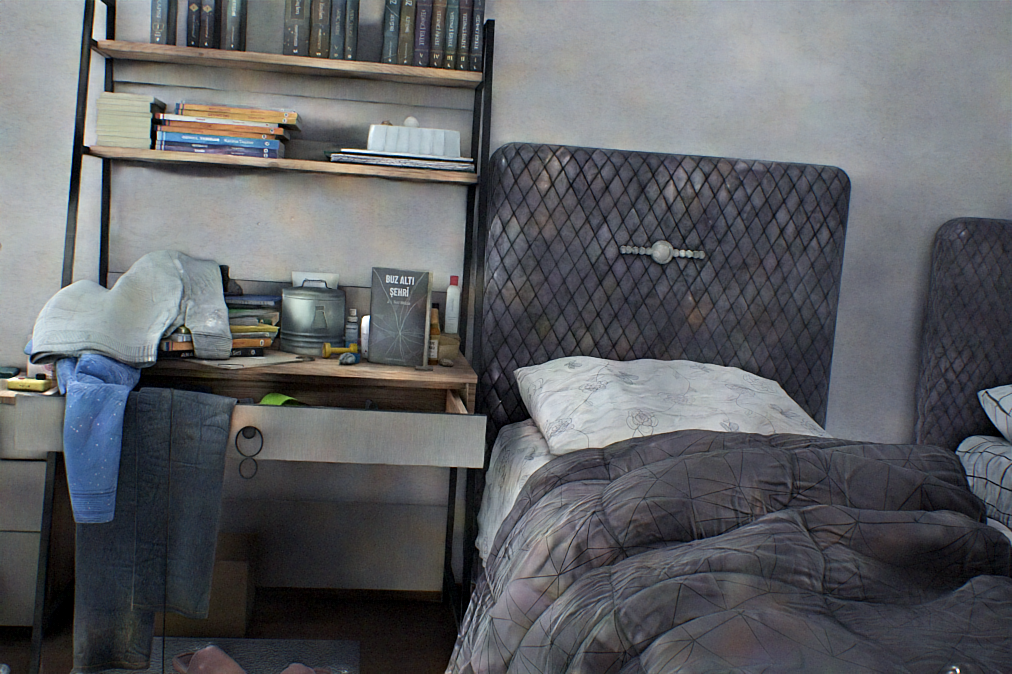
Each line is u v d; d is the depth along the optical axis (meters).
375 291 2.582
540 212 2.832
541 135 3.017
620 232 2.860
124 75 2.832
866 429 3.242
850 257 3.171
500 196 2.829
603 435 2.369
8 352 2.910
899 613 1.375
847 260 3.171
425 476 3.092
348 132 2.951
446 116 2.978
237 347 2.497
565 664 1.345
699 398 2.601
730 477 1.623
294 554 3.039
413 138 2.755
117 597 2.221
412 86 2.927
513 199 2.822
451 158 2.752
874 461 1.687
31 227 2.879
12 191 2.862
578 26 2.993
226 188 2.929
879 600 1.439
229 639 2.736
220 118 2.670
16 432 2.165
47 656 2.578
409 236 3.005
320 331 2.659
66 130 2.860
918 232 3.188
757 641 1.216
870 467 1.677
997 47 3.150
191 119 2.658
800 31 3.072
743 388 2.685
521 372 2.780
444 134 2.764
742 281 2.915
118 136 2.648
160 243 2.925
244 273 2.962
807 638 1.226
